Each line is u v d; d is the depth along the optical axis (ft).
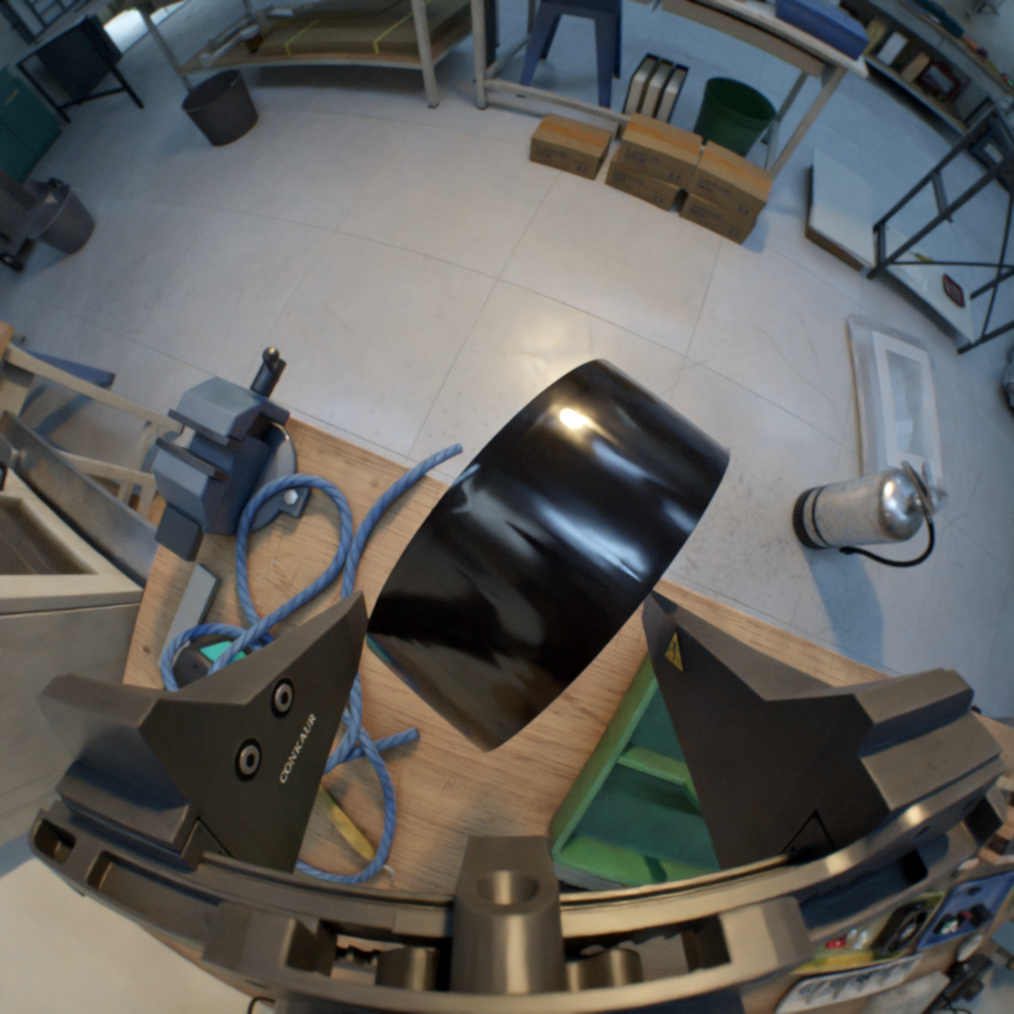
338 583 1.133
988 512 3.994
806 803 0.175
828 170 4.105
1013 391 3.697
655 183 3.966
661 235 4.257
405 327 4.120
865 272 4.287
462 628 0.332
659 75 3.433
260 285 4.178
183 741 0.168
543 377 4.076
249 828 0.205
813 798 0.170
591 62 4.609
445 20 3.566
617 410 0.364
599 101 4.287
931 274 3.935
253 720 0.226
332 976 0.987
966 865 0.833
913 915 0.897
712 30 4.857
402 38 3.513
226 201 4.320
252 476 1.077
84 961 0.596
